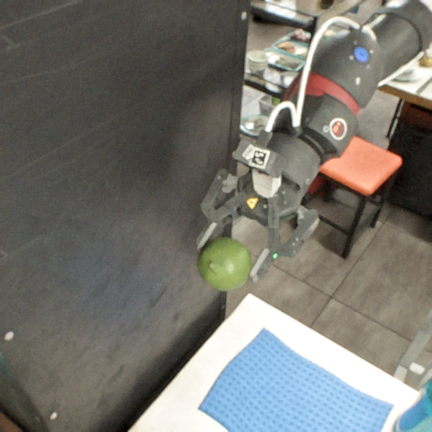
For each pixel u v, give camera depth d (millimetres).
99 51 383
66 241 459
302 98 518
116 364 674
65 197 429
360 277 2171
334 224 2174
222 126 608
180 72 484
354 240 2332
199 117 553
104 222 495
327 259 2236
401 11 757
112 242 524
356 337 1949
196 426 762
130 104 444
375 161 2041
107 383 678
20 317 455
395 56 754
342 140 536
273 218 542
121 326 633
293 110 516
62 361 553
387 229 2398
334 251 2274
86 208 461
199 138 575
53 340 518
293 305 2042
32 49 333
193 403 788
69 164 414
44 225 424
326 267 2201
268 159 470
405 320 2020
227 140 638
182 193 603
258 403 794
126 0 382
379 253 2281
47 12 329
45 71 350
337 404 800
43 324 490
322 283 2135
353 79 560
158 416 770
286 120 555
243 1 516
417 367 1713
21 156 368
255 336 882
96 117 415
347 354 868
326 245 2298
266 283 2117
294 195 551
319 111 528
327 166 2012
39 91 354
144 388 805
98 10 364
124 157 473
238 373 829
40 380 531
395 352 1910
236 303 2033
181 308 777
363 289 2124
